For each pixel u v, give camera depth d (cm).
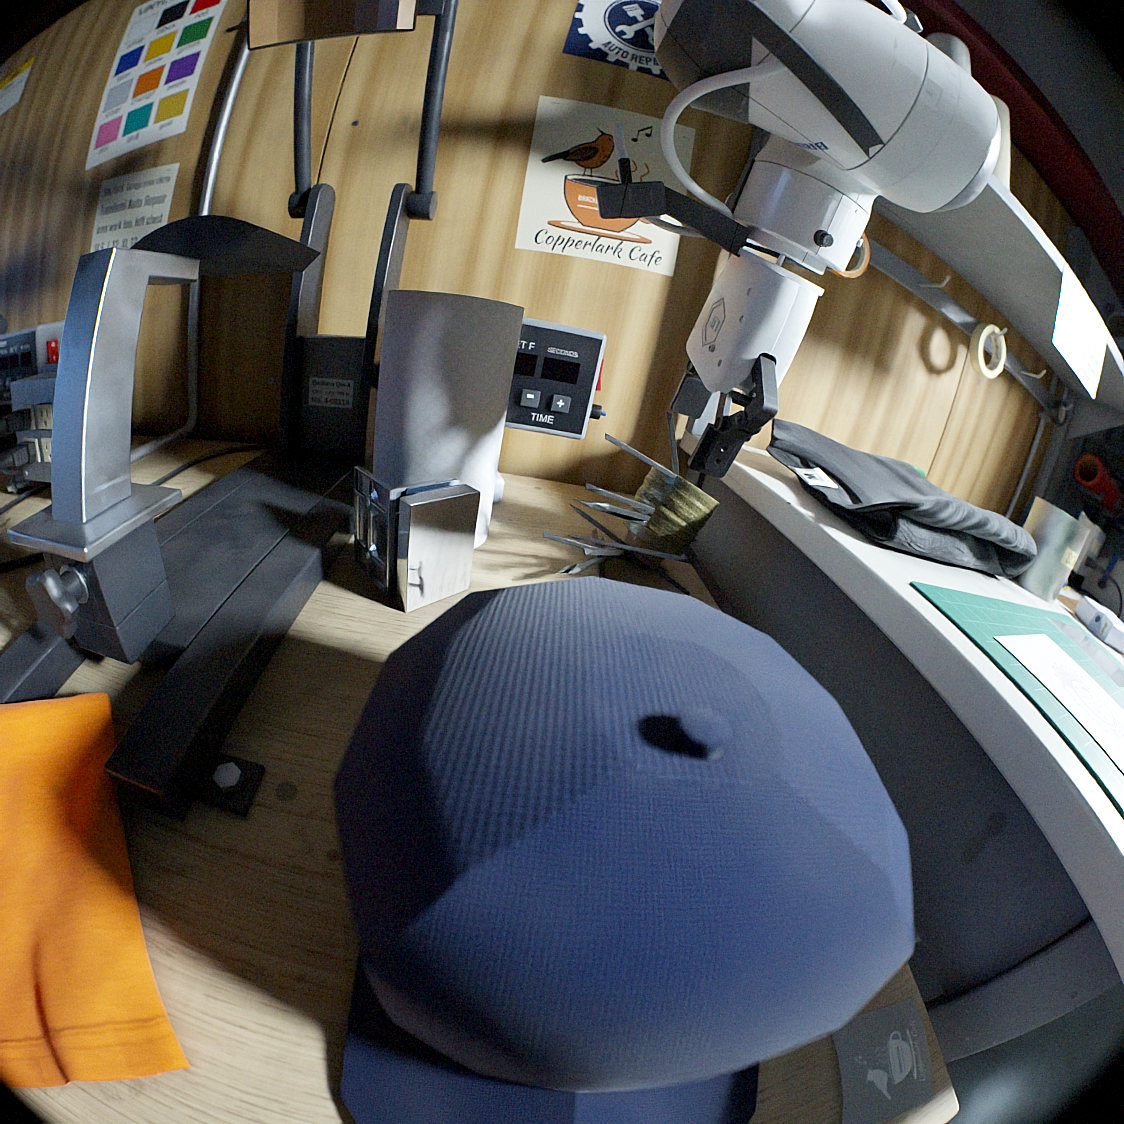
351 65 33.5
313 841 15.7
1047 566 34.3
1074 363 32.3
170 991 7.2
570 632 13.4
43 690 14.2
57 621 12.6
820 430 66.7
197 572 25.5
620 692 10.8
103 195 33.4
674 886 6.3
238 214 43.1
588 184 47.2
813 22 6.4
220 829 14.4
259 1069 6.2
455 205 47.7
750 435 27.9
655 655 12.7
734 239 22.9
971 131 7.0
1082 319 28.5
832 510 38.5
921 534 31.6
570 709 10.0
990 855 13.3
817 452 47.4
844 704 29.6
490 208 48.4
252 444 56.0
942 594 24.9
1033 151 29.3
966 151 7.9
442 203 47.4
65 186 28.7
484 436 37.2
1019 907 9.7
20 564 21.8
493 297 54.8
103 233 37.3
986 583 32.9
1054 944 6.2
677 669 12.2
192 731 15.6
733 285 25.6
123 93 22.9
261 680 22.9
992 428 66.5
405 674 11.9
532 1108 6.8
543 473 68.2
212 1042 6.3
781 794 8.3
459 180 45.9
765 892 6.2
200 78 27.6
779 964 5.1
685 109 40.8
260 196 42.4
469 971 5.2
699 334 31.0
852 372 61.5
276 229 45.6
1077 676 17.2
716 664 12.8
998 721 14.5
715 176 46.4
